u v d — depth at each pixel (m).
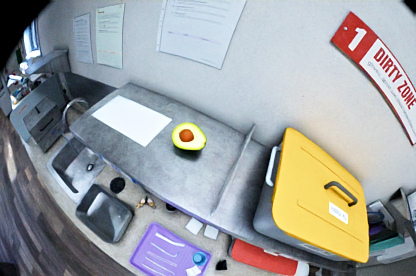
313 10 0.138
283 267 0.634
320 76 0.255
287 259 0.662
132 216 0.640
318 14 0.141
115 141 0.325
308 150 0.360
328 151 0.400
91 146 0.291
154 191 0.307
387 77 0.151
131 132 0.353
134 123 0.369
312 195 0.286
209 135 0.435
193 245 0.659
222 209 0.337
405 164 0.256
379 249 0.569
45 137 0.477
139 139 0.352
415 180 0.253
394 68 0.122
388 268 0.825
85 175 0.757
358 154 0.350
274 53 0.259
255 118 0.426
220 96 0.408
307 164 0.331
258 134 0.468
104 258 1.046
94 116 0.333
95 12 0.169
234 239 0.663
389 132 0.240
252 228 0.337
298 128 0.392
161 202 0.730
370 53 0.141
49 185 0.476
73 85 0.551
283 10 0.166
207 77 0.369
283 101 0.349
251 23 0.216
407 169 0.259
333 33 0.160
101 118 0.339
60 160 0.616
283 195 0.259
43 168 0.483
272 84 0.325
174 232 0.679
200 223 0.741
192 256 0.647
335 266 0.347
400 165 0.272
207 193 0.345
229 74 0.343
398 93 0.154
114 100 0.387
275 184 0.275
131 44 0.313
